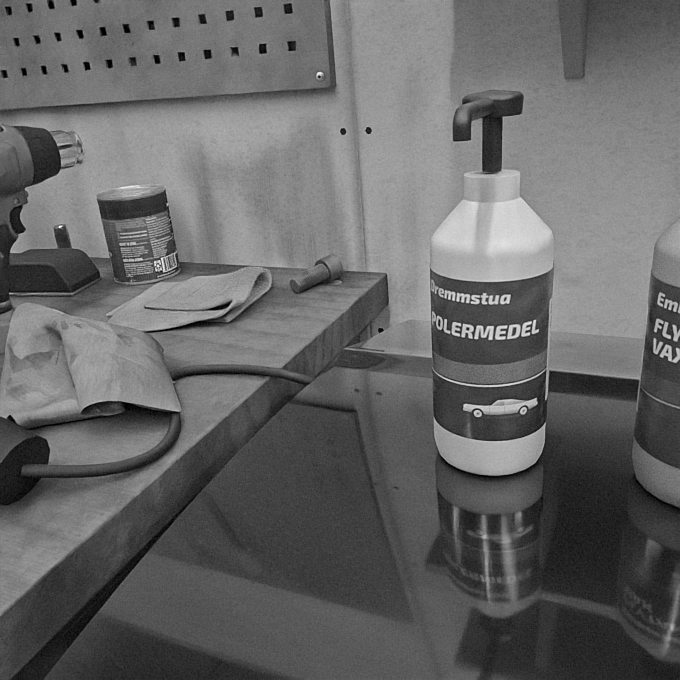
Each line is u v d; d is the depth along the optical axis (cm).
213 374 58.6
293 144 80.7
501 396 34.6
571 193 70.0
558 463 37.6
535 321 33.5
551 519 33.3
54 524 40.4
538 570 30.4
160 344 62.7
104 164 93.5
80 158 71.8
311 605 30.0
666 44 61.6
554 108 67.5
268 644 28.5
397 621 28.7
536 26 65.3
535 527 32.9
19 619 35.1
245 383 56.4
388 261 81.6
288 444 41.7
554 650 26.7
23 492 43.1
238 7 75.1
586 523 32.8
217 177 86.8
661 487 33.2
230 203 87.6
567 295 74.3
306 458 40.1
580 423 41.7
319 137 78.9
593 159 67.8
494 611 28.6
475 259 32.1
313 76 74.7
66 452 48.2
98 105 90.0
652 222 67.9
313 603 30.1
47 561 37.3
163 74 82.3
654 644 26.4
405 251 80.2
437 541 32.7
